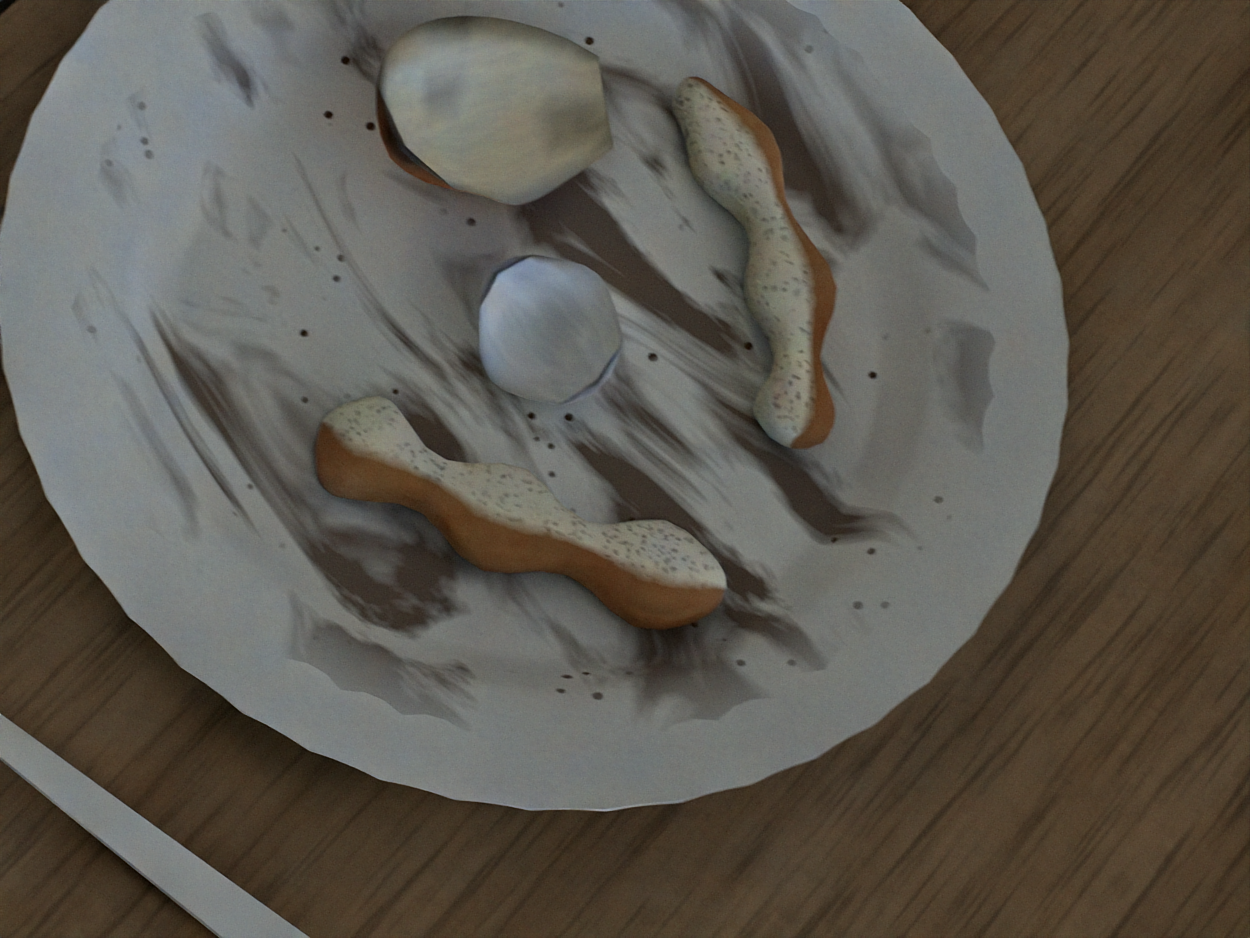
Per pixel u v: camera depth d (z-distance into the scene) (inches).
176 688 25.76
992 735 26.83
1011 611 27.34
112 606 25.96
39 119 26.86
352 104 28.24
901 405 27.72
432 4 28.61
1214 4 30.41
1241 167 29.67
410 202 27.93
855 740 26.60
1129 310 28.80
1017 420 27.34
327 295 27.42
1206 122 29.82
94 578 26.03
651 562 26.33
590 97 28.48
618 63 28.90
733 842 26.04
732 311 28.03
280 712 25.06
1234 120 29.88
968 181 28.30
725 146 28.12
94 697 25.61
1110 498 27.96
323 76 28.31
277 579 25.94
